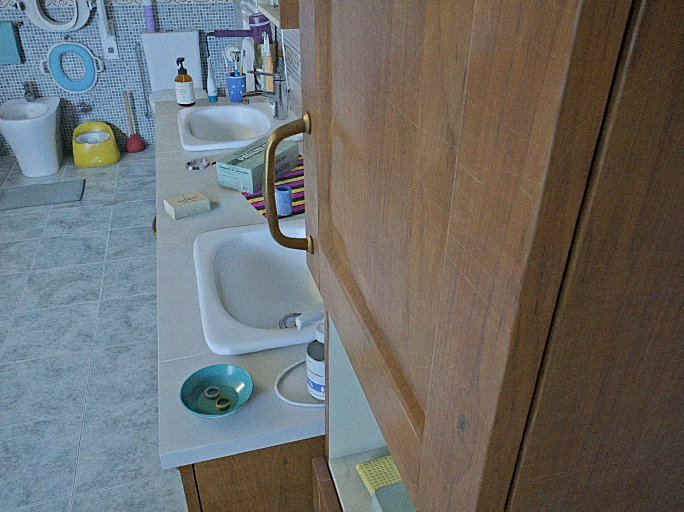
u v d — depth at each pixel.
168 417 0.795
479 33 0.208
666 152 0.190
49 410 1.942
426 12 0.252
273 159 0.515
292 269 1.268
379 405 0.412
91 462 1.759
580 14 0.158
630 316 0.229
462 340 0.259
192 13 3.844
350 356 0.479
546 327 0.220
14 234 3.006
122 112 4.040
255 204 1.373
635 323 0.232
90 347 2.226
